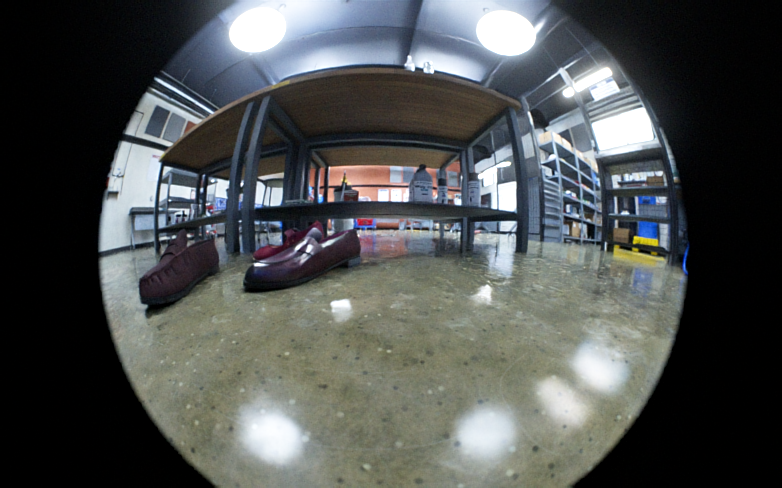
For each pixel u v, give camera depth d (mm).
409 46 1979
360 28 1403
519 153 662
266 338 115
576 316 124
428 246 914
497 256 590
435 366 103
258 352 95
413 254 627
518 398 60
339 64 2442
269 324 138
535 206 2046
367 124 1014
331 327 151
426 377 93
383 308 199
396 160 1738
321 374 90
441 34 1381
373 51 2135
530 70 1542
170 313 82
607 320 88
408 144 1281
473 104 701
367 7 848
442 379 90
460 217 1394
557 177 1963
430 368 101
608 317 91
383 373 98
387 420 61
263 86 2389
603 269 295
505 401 61
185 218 754
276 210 765
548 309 158
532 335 118
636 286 114
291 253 273
